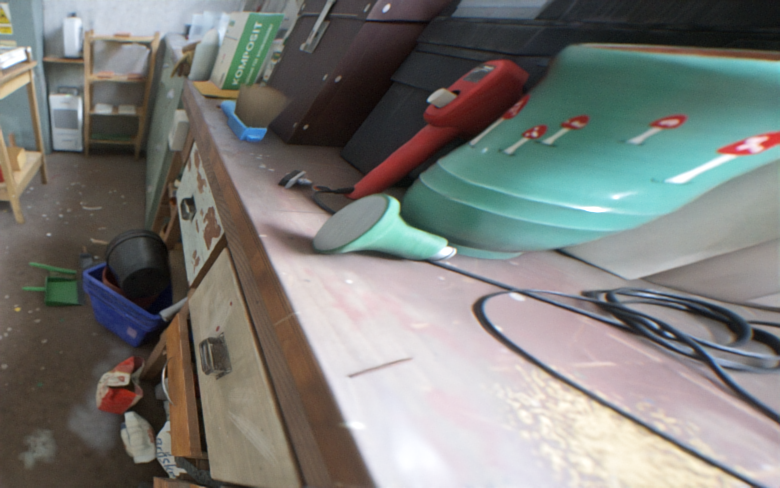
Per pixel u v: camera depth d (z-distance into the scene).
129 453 0.886
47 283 1.453
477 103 0.240
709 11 0.211
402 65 0.340
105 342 1.211
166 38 1.856
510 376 0.177
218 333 0.358
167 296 1.073
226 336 0.334
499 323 0.208
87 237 1.752
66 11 1.968
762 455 0.148
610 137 0.174
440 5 0.321
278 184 0.358
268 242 0.273
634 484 0.138
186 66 0.947
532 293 0.225
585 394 0.170
